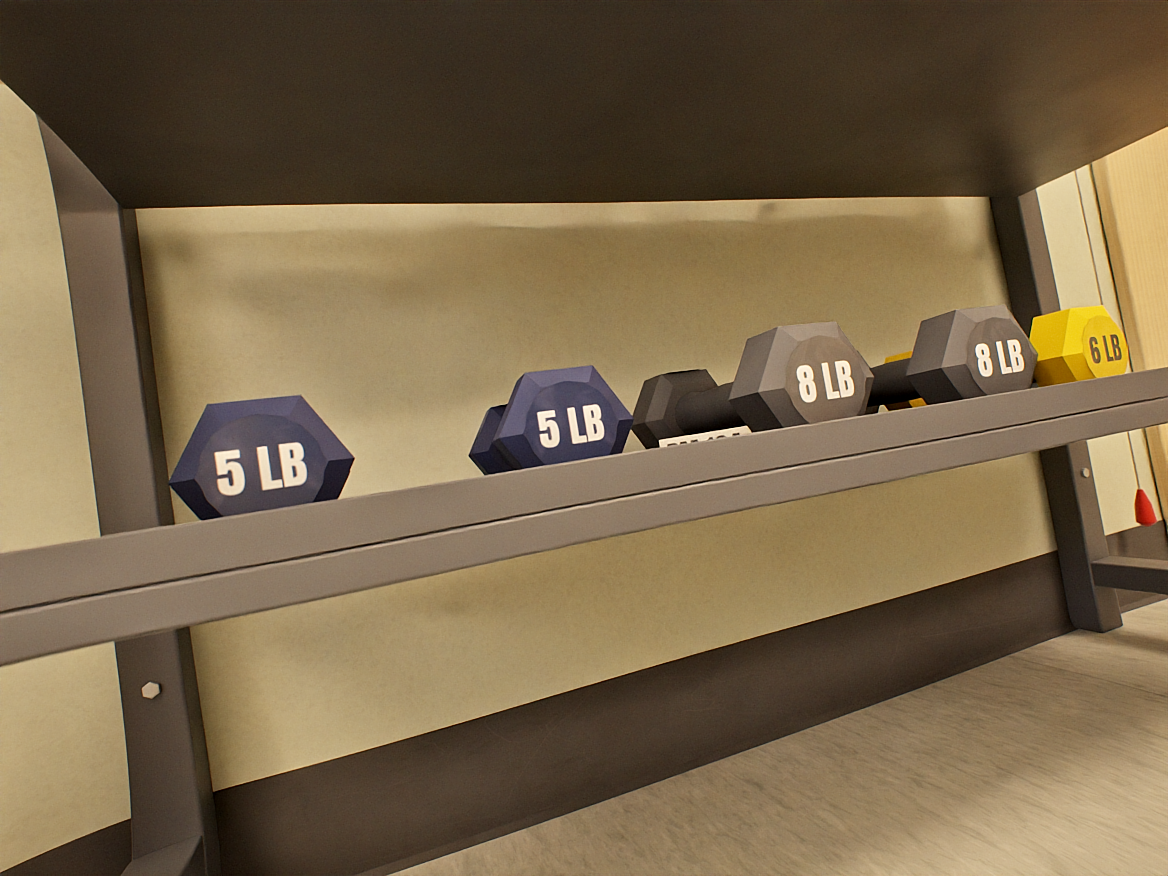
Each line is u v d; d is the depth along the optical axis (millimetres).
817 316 757
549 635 614
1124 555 887
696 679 656
